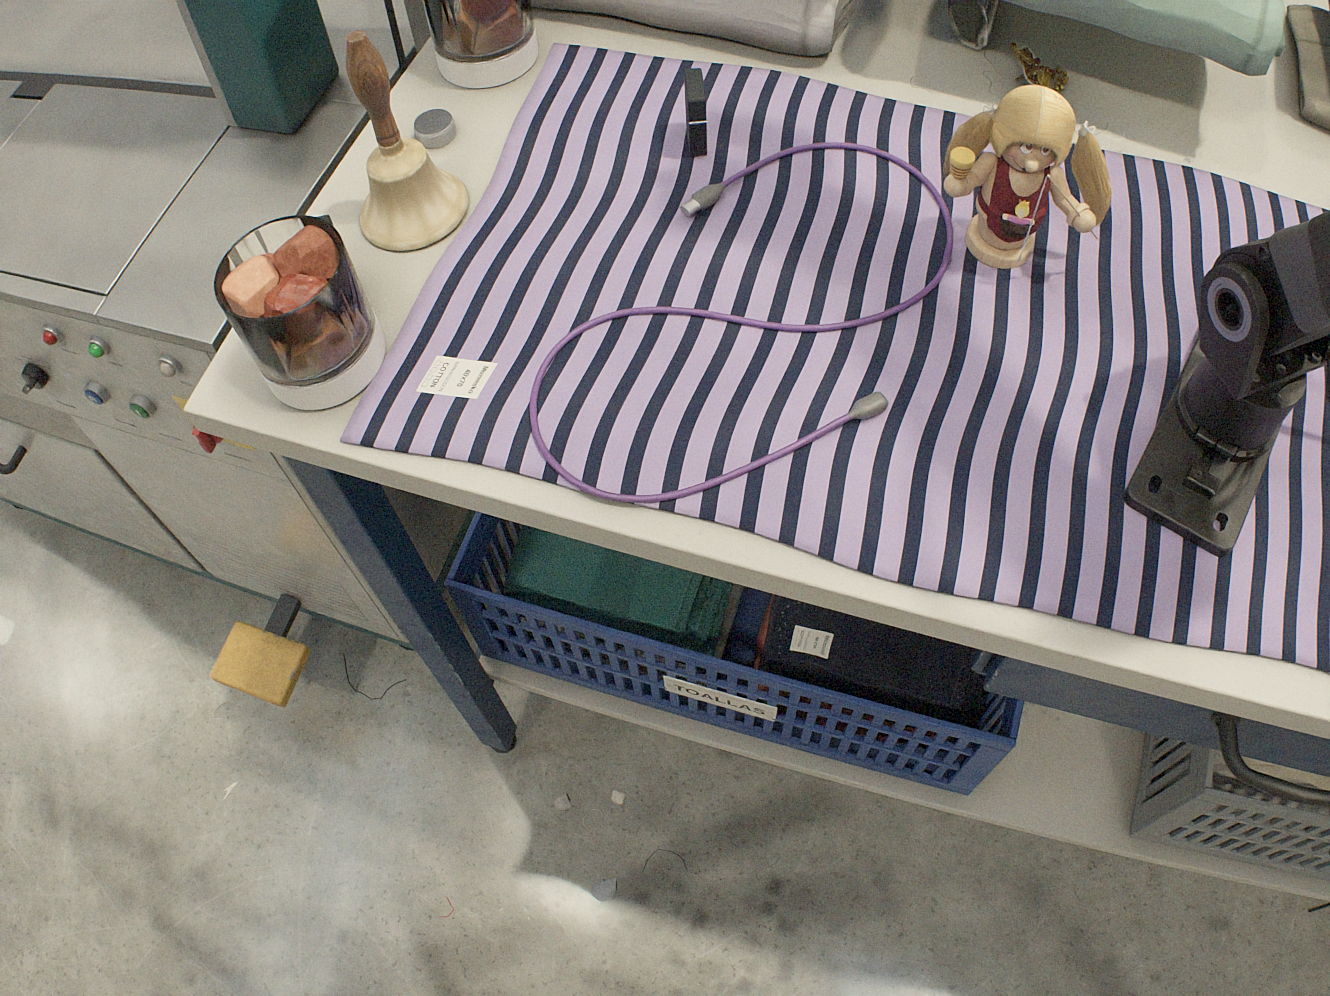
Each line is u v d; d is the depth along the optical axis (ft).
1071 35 2.767
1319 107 2.539
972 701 3.685
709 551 2.022
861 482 2.072
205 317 2.764
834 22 2.616
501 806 4.704
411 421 2.167
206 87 3.273
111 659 5.071
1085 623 1.928
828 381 2.190
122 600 5.233
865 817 4.640
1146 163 2.493
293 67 2.972
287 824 4.665
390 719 4.911
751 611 4.248
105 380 3.185
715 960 4.356
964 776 3.678
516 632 3.825
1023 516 2.027
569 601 3.830
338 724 4.901
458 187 2.457
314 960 4.361
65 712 4.929
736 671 3.422
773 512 2.043
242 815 4.684
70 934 4.377
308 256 2.017
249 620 5.168
